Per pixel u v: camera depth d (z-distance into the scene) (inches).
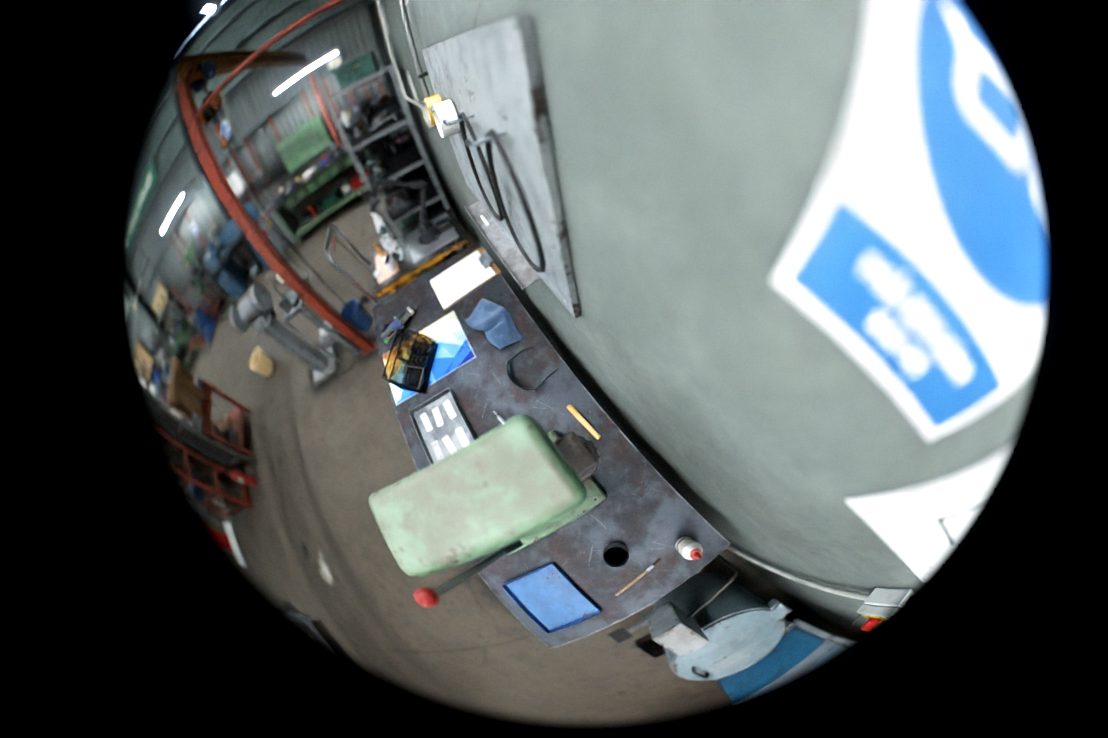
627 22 5.95
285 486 36.88
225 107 46.64
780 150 4.98
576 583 18.90
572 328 33.73
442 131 24.34
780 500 11.43
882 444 4.44
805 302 6.08
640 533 23.14
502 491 11.86
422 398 35.71
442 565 8.42
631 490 27.01
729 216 7.30
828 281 5.21
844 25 2.13
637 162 9.36
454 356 40.18
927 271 2.72
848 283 4.71
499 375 38.13
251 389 58.72
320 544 27.44
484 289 48.47
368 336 79.36
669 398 18.79
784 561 14.99
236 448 30.55
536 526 10.77
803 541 10.33
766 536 16.13
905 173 2.60
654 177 9.08
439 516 10.50
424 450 29.54
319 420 57.50
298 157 112.02
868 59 2.13
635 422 34.15
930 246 2.54
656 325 14.71
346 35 89.93
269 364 65.59
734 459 14.55
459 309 46.02
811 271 5.57
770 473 11.35
